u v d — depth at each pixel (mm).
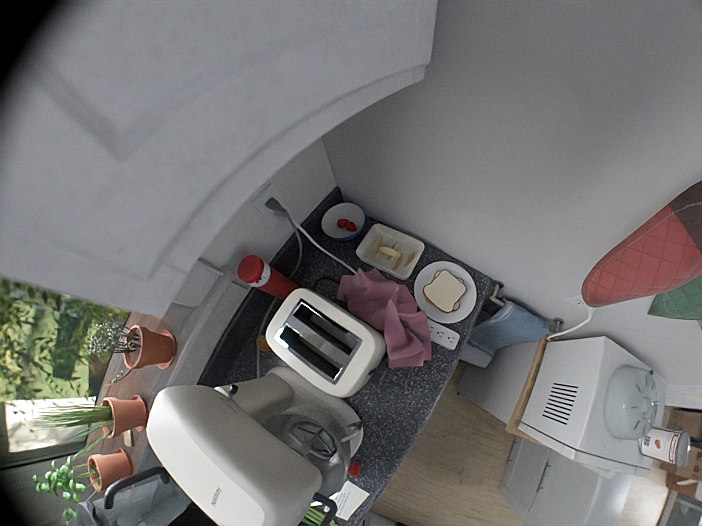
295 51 57
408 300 525
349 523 331
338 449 368
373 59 99
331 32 63
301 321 351
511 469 1004
